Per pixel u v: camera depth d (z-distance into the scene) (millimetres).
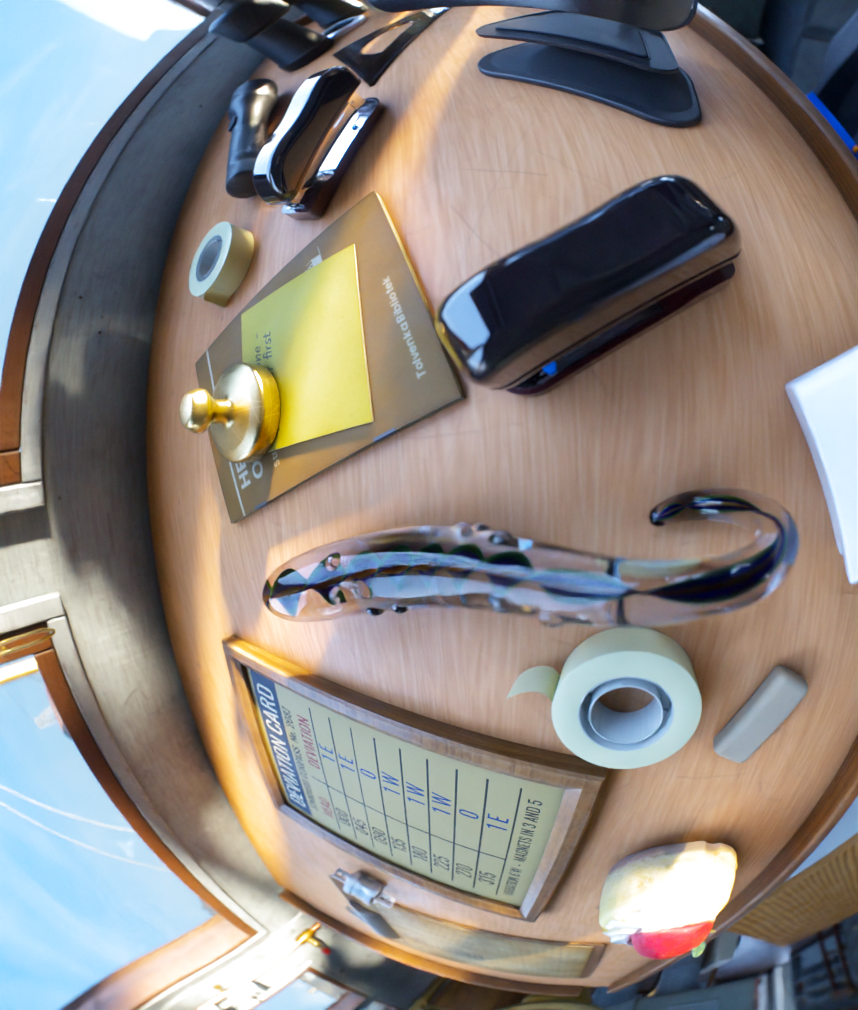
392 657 173
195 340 217
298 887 367
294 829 282
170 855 249
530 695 144
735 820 103
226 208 192
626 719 122
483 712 155
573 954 153
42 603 181
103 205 150
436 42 100
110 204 156
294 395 169
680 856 102
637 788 126
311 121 106
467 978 228
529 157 107
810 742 87
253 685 234
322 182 140
